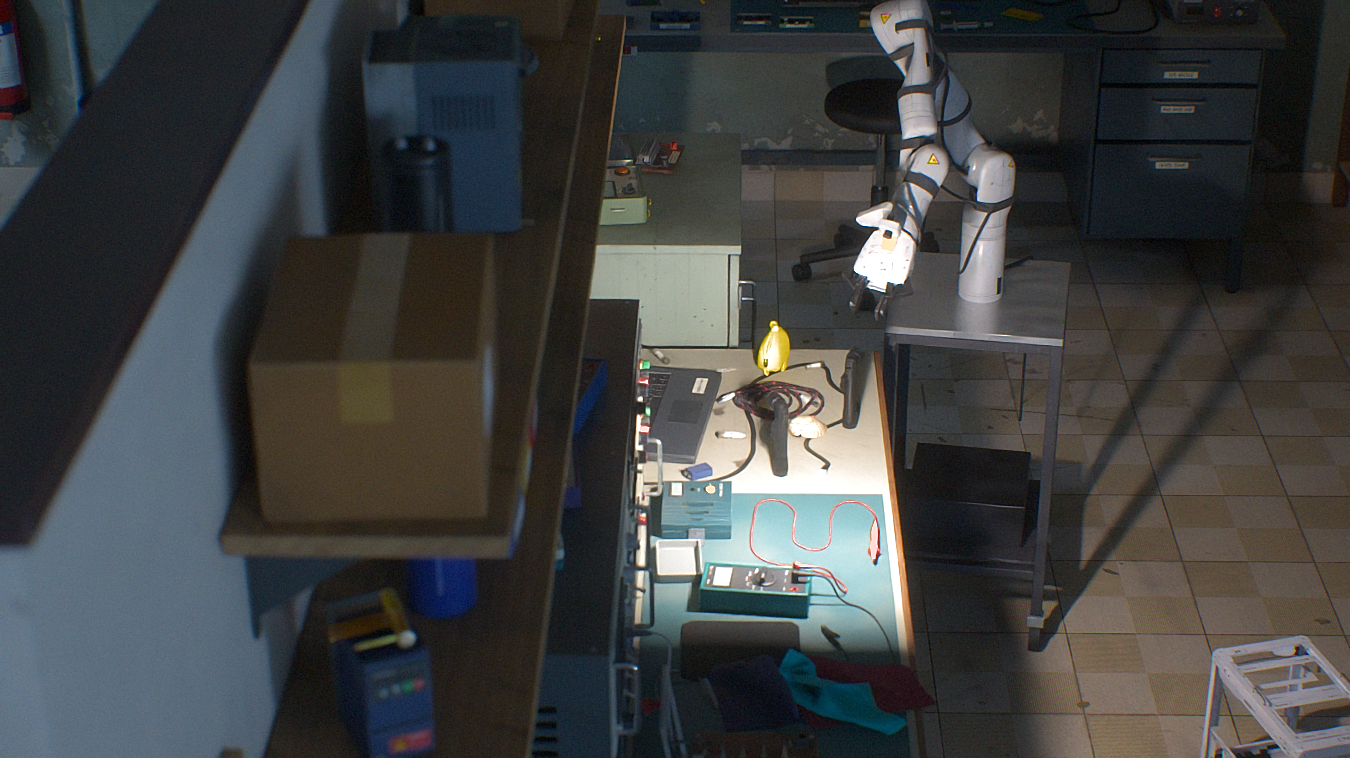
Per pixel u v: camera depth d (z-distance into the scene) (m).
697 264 4.622
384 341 2.074
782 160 7.223
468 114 2.602
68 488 1.619
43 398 1.617
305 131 2.510
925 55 4.496
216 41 2.278
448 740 2.317
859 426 4.352
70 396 1.620
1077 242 7.044
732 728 3.507
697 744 3.414
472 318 2.115
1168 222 6.575
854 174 7.293
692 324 4.684
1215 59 6.350
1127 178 6.516
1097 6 6.518
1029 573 5.022
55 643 1.590
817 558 3.936
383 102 2.594
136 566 1.806
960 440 5.954
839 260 6.938
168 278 1.853
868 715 3.521
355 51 2.840
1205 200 6.542
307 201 2.524
